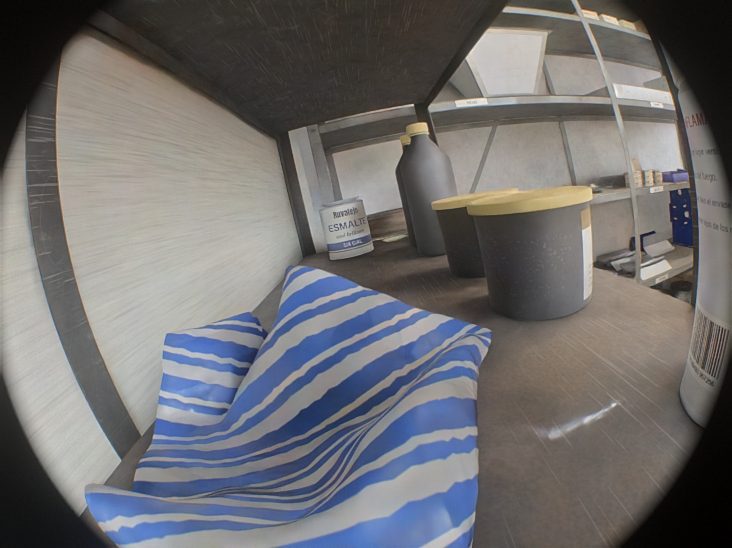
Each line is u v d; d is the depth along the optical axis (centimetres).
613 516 6.8
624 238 147.4
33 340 12.2
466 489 8.7
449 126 135.4
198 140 42.5
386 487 7.6
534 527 8.1
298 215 97.6
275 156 91.3
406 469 8.3
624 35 89.3
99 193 21.1
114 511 6.4
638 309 20.1
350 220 76.3
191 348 21.0
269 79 51.0
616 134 135.1
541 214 21.9
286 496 10.5
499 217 24.1
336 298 22.3
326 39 41.1
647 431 9.6
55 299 13.9
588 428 11.9
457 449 10.3
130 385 21.1
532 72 99.5
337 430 16.2
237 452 16.3
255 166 70.1
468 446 11.0
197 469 13.9
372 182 142.5
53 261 14.2
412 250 68.6
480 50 95.1
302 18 33.3
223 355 22.0
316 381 18.2
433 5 34.4
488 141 137.2
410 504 7.2
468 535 7.3
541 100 91.7
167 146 33.5
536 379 17.3
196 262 37.8
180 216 35.4
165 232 31.7
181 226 35.4
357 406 17.9
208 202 43.9
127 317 23.0
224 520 6.8
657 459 7.9
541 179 141.7
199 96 43.4
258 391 19.0
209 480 13.2
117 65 22.1
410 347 21.3
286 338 19.7
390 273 53.1
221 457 15.7
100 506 6.6
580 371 16.4
